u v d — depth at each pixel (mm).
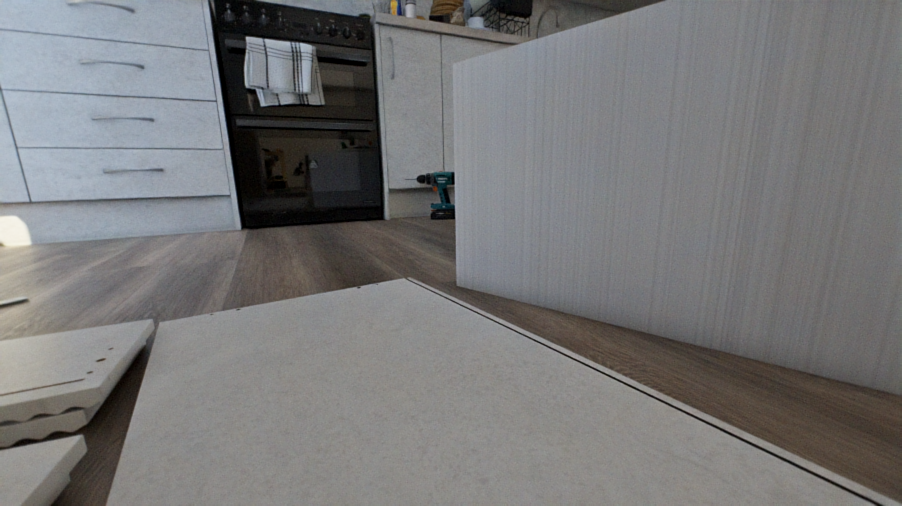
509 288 639
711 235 428
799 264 381
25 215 1321
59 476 239
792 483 235
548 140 544
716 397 352
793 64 359
